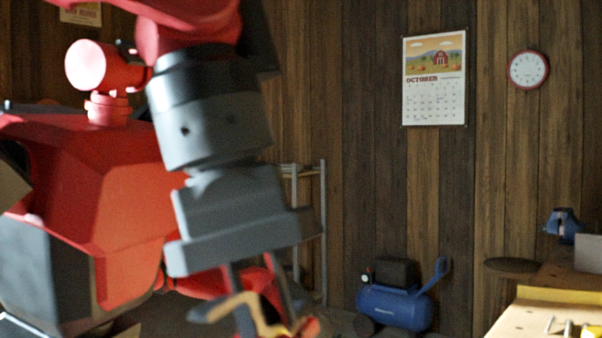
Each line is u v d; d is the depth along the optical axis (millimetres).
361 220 3521
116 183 651
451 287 3172
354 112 3491
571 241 1918
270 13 3870
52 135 624
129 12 3774
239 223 373
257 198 374
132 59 694
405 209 3317
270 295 955
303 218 376
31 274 667
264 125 381
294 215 371
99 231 640
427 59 3137
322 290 3721
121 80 702
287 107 3842
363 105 3445
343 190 3591
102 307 705
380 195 3418
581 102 2660
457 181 3099
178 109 360
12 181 562
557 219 1975
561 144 2738
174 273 378
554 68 2730
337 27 3528
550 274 1566
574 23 2645
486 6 2925
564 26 2678
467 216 3078
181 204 373
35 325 723
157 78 367
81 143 623
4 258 686
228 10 359
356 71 3459
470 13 2979
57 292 661
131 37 3795
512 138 2894
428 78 3141
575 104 2679
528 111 2831
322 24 3600
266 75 417
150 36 381
